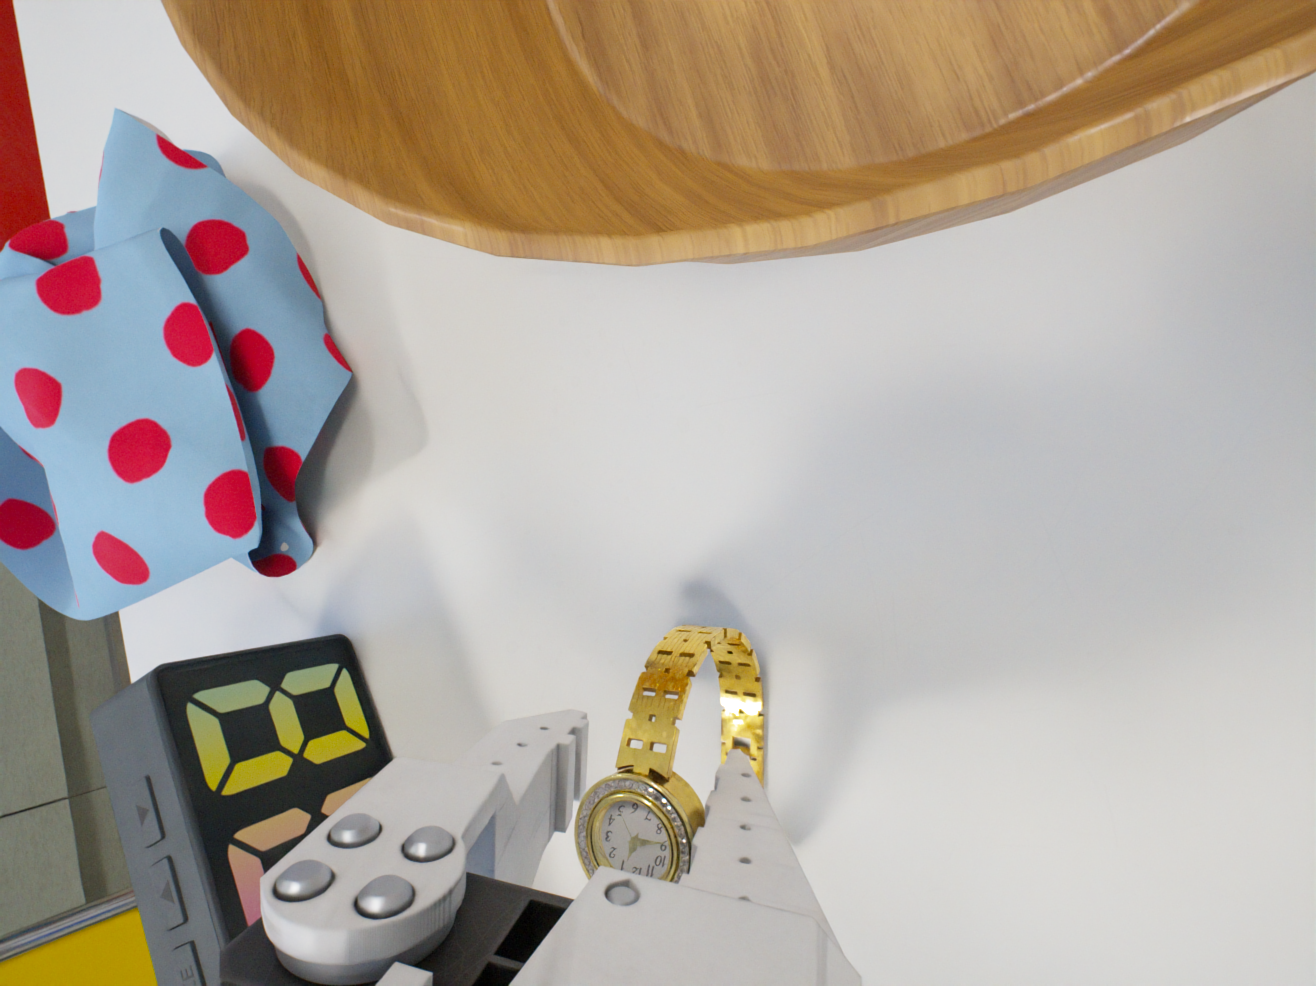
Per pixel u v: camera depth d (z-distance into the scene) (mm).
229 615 265
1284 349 135
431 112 166
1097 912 145
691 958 79
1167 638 141
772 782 175
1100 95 134
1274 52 64
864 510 167
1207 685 138
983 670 155
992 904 153
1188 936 139
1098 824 145
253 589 259
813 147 170
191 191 223
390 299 234
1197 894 138
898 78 162
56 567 260
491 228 103
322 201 249
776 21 175
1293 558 133
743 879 104
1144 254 145
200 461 198
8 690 1336
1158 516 142
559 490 204
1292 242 135
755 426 179
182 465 199
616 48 195
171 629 280
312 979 78
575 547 201
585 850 130
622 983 75
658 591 189
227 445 198
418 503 226
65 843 1331
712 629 152
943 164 145
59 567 260
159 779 178
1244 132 138
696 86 184
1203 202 141
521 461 210
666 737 130
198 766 181
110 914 452
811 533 172
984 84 155
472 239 104
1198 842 138
